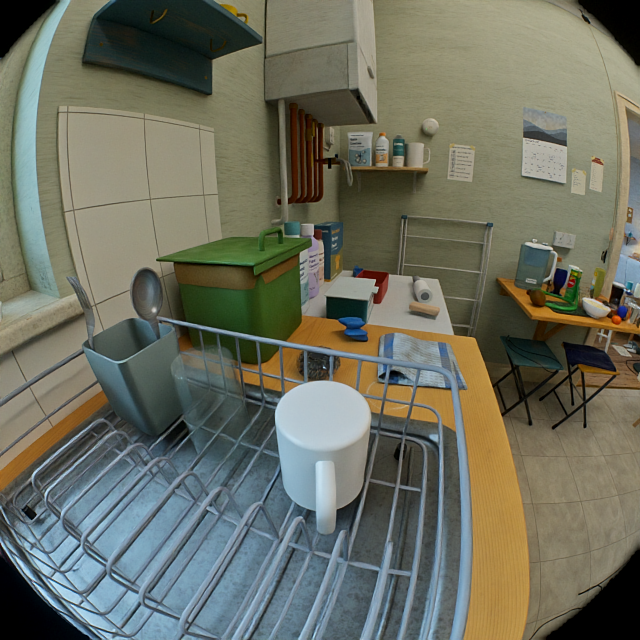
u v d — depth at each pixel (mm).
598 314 883
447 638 93
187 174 492
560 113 973
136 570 146
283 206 836
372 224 1642
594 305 908
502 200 1319
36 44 144
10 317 235
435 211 1483
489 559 153
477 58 1027
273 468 275
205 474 261
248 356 444
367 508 228
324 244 1015
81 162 281
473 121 1203
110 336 291
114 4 166
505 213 1340
